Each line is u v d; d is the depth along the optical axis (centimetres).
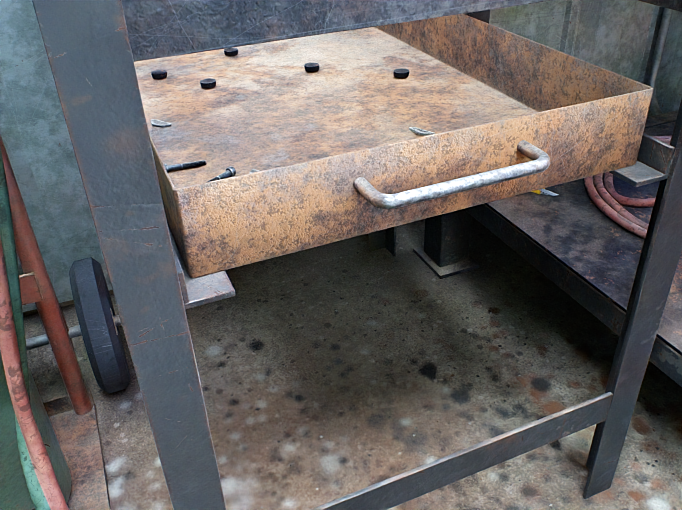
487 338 105.3
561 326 107.3
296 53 88.9
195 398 46.8
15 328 53.4
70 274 90.8
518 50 69.0
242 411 93.8
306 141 64.0
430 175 49.1
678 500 79.5
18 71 93.2
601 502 79.6
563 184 106.2
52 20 31.4
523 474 83.3
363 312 112.0
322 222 47.3
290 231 46.6
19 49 91.8
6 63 92.1
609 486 80.9
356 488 82.3
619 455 77.8
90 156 35.3
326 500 81.0
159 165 45.7
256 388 97.6
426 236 122.5
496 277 119.3
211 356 103.8
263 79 80.2
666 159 55.6
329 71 82.0
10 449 68.2
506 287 116.6
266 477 84.2
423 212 50.7
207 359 103.3
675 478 82.1
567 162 54.3
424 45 86.6
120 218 37.7
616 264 86.9
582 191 104.0
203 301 43.5
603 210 97.4
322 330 108.3
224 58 88.0
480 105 70.6
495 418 91.2
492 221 101.6
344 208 47.5
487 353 102.4
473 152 49.7
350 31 97.5
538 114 50.4
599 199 99.1
